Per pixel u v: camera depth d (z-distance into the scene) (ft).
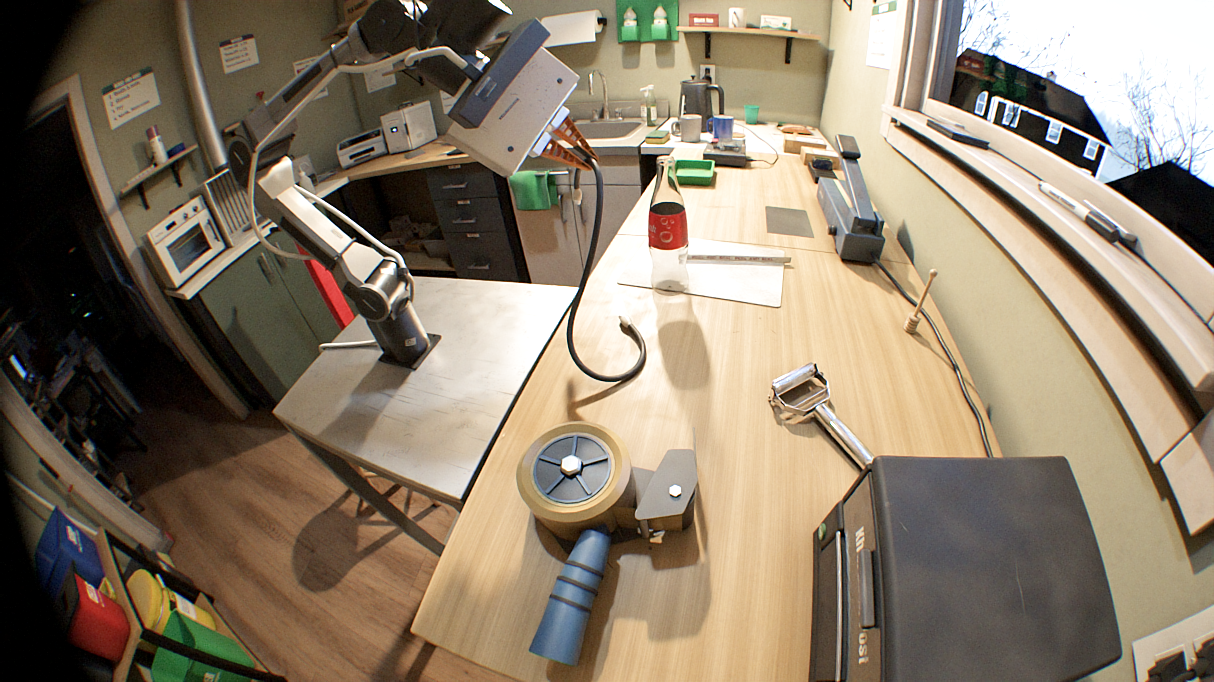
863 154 3.441
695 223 2.623
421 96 5.991
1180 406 0.418
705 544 1.042
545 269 5.894
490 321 1.968
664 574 0.973
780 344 1.694
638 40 5.008
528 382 1.535
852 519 0.780
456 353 1.779
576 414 1.414
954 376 1.510
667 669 0.764
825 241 2.447
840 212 2.342
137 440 2.995
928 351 1.639
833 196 2.564
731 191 3.111
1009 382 1.268
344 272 1.324
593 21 4.629
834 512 0.888
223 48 2.516
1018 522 0.562
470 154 1.196
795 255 2.294
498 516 1.089
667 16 4.763
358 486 1.949
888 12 2.347
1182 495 0.352
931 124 1.732
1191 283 0.461
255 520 3.149
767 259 2.198
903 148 2.361
